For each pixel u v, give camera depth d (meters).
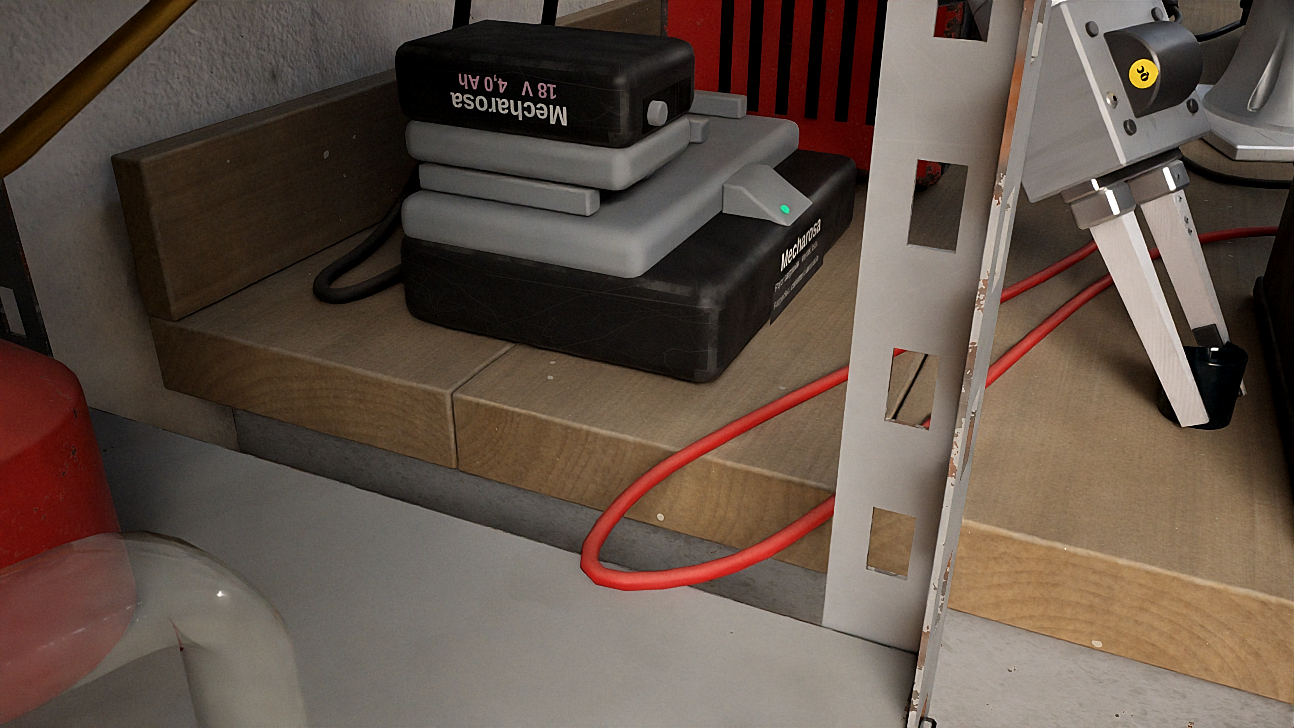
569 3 0.861
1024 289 0.547
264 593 0.334
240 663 0.307
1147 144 0.405
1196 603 0.348
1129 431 0.427
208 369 0.511
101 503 0.301
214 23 0.541
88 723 0.286
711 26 0.688
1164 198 0.439
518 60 0.430
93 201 0.498
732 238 0.476
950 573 0.292
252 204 0.536
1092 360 0.483
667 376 0.465
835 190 0.561
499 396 0.448
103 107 0.493
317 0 0.604
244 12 0.558
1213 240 0.613
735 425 0.417
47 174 0.474
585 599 0.333
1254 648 0.346
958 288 0.262
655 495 0.426
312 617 0.324
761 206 0.497
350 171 0.599
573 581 0.341
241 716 0.289
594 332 0.455
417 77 0.451
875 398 0.285
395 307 0.527
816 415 0.436
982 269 0.224
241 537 0.360
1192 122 0.427
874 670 0.306
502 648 0.313
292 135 0.552
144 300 0.510
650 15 0.910
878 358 0.279
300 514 0.372
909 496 0.293
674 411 0.438
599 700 0.295
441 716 0.289
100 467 0.304
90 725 0.285
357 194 0.608
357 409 0.479
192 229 0.504
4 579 0.270
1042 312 0.529
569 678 0.302
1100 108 0.394
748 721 0.289
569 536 0.498
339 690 0.298
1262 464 0.406
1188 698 0.398
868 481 0.296
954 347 0.269
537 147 0.443
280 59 0.587
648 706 0.293
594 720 0.289
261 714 0.289
